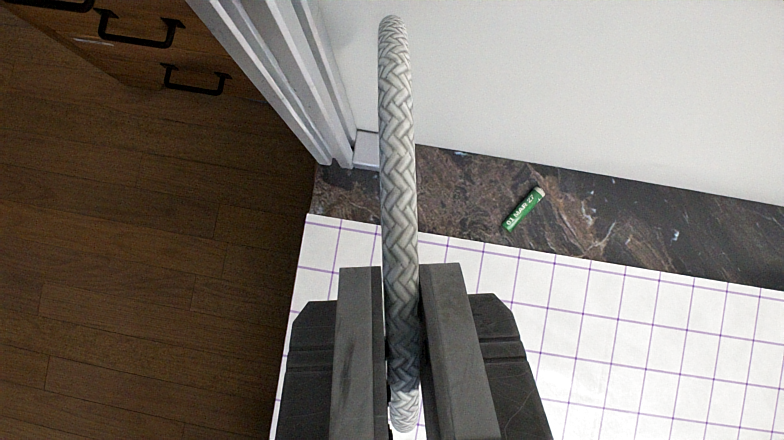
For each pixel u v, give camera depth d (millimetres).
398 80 92
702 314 486
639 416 482
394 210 87
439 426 66
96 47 1038
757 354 483
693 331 485
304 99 278
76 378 1310
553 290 489
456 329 80
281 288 1315
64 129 1342
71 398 1308
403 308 89
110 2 688
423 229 494
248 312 1313
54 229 1330
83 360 1312
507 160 497
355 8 237
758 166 374
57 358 1313
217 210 1327
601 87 281
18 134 1344
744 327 485
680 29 204
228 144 1335
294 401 75
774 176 392
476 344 77
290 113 315
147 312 1316
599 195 494
